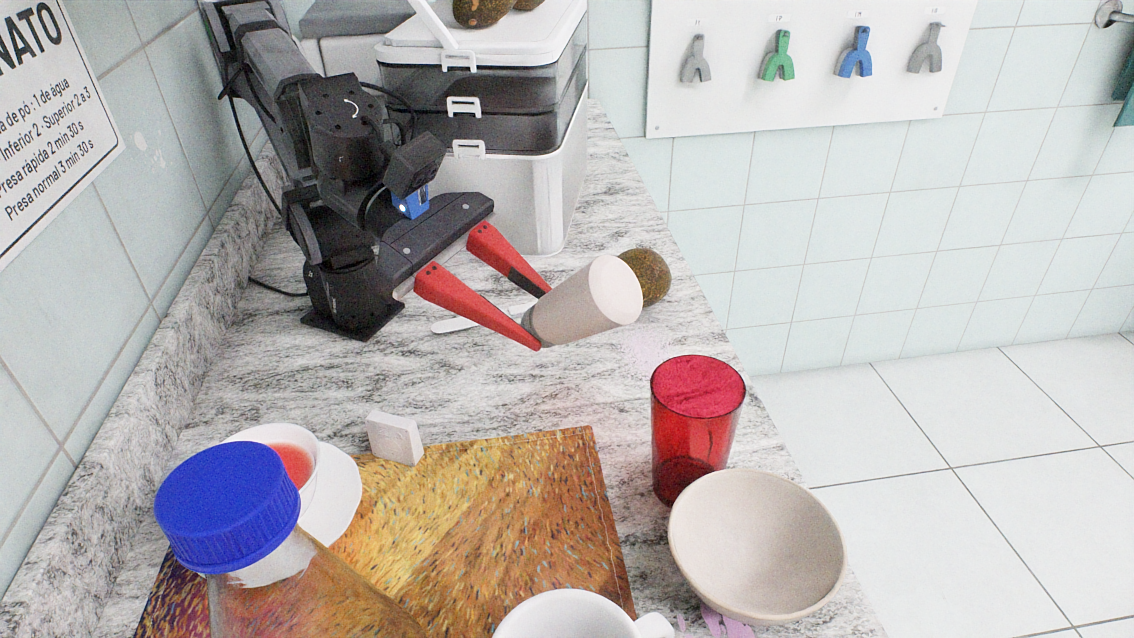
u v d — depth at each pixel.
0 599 0.440
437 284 0.554
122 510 0.552
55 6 0.561
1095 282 2.054
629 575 0.532
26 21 0.522
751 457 0.628
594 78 1.444
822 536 0.507
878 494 1.699
